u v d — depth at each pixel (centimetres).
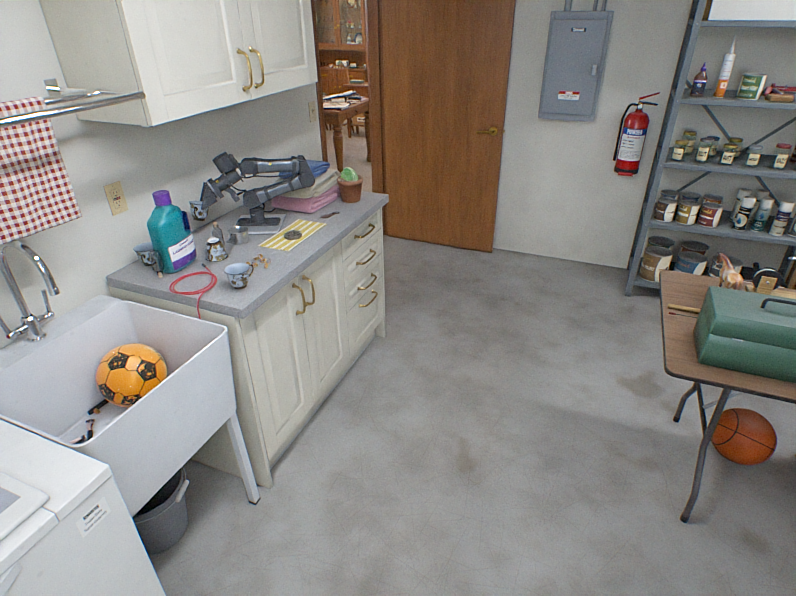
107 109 158.6
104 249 184.4
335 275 229.5
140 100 151.6
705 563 181.3
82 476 106.2
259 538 192.3
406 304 338.1
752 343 153.3
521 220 392.1
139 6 143.3
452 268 382.2
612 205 360.2
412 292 351.8
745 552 184.7
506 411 249.3
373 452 228.0
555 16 311.2
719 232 302.5
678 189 337.2
